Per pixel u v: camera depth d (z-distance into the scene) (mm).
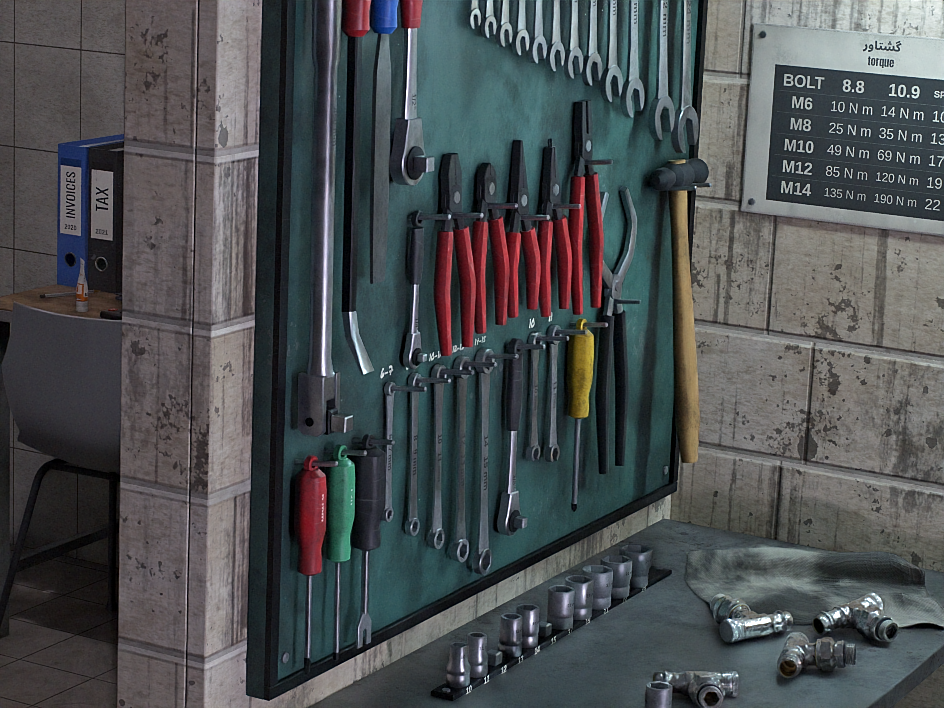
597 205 2484
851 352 2713
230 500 2042
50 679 5209
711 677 2228
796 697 2276
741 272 2762
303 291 2059
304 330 2069
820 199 2698
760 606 2519
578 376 2506
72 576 5899
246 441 2051
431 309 2255
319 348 2046
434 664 2321
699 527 2808
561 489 2551
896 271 2671
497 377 2389
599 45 2480
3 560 5412
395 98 2145
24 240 5945
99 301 5345
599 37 2477
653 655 2372
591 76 2436
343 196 2093
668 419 2768
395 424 2228
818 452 2753
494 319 2366
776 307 2748
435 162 2223
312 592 2142
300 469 2096
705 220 2773
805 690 2295
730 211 2756
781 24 2689
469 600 2447
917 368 2678
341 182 2087
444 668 2311
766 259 2744
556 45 2367
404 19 2114
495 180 2301
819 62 2672
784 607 2514
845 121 2668
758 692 2284
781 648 2409
